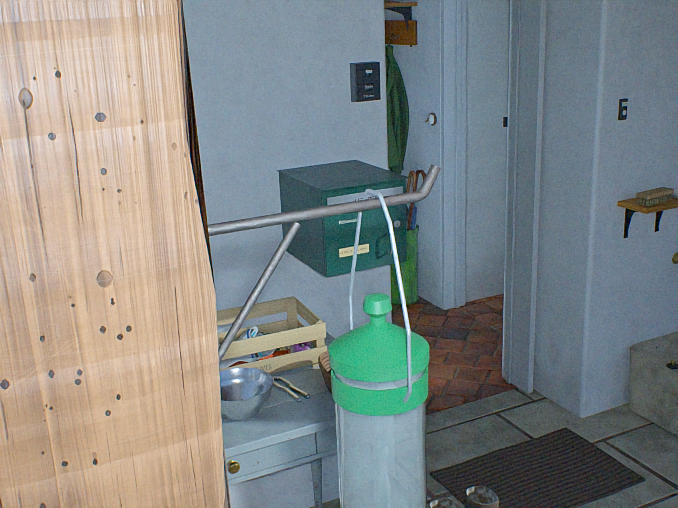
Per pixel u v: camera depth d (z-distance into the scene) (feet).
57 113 1.268
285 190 8.425
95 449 1.447
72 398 1.407
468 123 15.165
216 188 8.264
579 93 10.545
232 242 8.498
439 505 7.991
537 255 11.769
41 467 1.414
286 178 8.339
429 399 12.418
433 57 14.700
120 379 1.434
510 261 12.170
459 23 14.313
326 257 7.754
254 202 8.492
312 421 7.042
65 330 1.372
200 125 8.018
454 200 15.312
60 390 1.397
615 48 10.142
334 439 7.341
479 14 14.655
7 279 1.300
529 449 10.841
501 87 15.288
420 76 15.213
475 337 14.565
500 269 16.444
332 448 7.357
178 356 1.480
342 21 8.406
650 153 10.890
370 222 7.873
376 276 9.423
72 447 1.432
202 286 1.472
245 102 8.164
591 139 10.491
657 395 11.164
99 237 1.350
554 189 11.319
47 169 1.286
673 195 10.770
